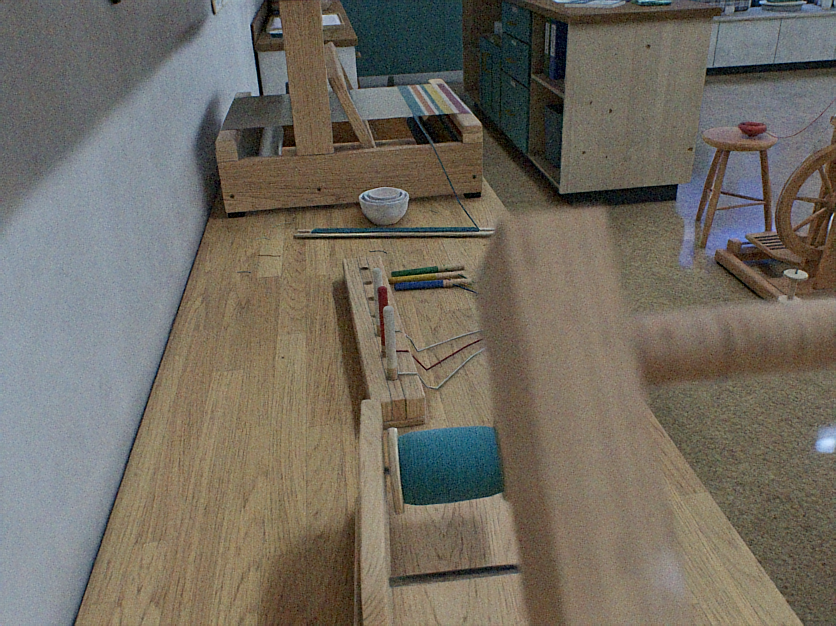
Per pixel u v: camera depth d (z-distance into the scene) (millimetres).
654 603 94
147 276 1077
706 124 5201
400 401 905
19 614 585
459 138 1723
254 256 1428
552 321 104
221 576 722
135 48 1138
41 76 742
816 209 2733
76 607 699
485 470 654
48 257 715
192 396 1005
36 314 674
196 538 769
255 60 3296
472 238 1467
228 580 718
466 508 760
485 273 124
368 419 644
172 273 1241
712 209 3226
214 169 1808
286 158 1579
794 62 6788
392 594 666
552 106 4095
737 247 3070
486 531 730
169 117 1340
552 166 4067
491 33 5144
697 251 3264
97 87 925
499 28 5052
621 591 94
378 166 1615
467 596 660
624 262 3190
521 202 3913
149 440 921
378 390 923
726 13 6591
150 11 1268
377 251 1427
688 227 3516
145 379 1013
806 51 6716
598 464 99
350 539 760
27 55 711
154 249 1135
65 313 745
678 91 3552
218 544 760
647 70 3484
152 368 1055
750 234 3114
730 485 1929
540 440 99
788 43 6658
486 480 656
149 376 1035
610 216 3682
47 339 693
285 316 1202
